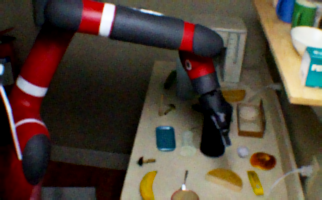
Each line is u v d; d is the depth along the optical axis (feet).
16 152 2.831
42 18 6.368
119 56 6.990
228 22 5.701
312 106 2.891
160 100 5.636
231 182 4.076
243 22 5.767
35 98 3.685
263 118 5.004
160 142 4.765
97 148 8.288
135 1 6.371
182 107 5.500
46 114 7.937
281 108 5.225
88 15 2.961
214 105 3.618
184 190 3.689
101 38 6.826
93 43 6.898
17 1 6.560
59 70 7.295
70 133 8.145
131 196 3.976
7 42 7.051
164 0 6.307
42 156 3.274
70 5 2.927
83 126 7.992
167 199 3.960
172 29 3.108
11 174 3.233
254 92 5.913
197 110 5.391
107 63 7.097
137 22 3.036
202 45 3.202
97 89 7.439
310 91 2.565
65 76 7.356
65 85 7.472
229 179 4.116
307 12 3.230
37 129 3.386
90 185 8.010
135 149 4.658
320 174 3.357
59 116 7.923
